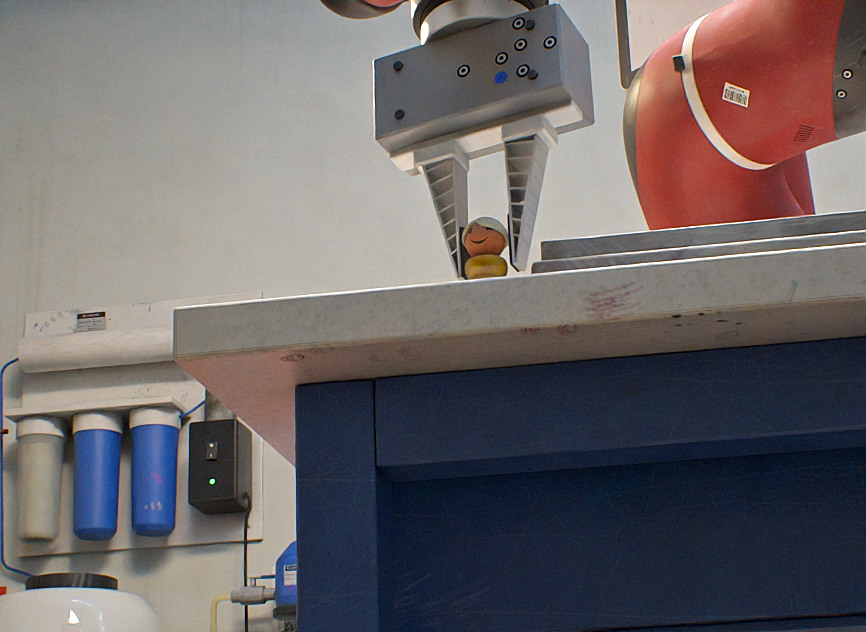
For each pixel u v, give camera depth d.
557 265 1.028
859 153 3.948
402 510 1.058
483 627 1.029
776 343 0.962
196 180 4.221
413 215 4.095
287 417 1.069
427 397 0.987
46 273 4.218
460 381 0.986
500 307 0.931
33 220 4.267
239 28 4.323
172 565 3.947
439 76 1.059
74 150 4.304
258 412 1.056
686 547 1.022
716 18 1.476
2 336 4.190
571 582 1.027
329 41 4.269
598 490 1.041
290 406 1.047
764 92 1.428
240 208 4.179
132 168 4.261
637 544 1.027
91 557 3.987
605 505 1.037
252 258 4.135
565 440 0.965
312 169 4.175
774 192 1.536
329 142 4.188
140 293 4.159
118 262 4.193
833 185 3.937
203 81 4.297
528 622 1.025
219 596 3.907
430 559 1.046
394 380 0.993
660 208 1.547
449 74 1.056
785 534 1.014
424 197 4.103
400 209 4.105
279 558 3.762
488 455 0.971
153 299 4.149
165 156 4.255
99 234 4.224
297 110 4.229
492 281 0.936
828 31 1.379
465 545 1.045
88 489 3.899
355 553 0.967
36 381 4.126
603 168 4.046
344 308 0.946
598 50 4.136
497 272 1.004
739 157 1.486
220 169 4.218
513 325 0.927
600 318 0.920
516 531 1.042
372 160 4.155
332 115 4.208
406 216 4.097
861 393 0.944
